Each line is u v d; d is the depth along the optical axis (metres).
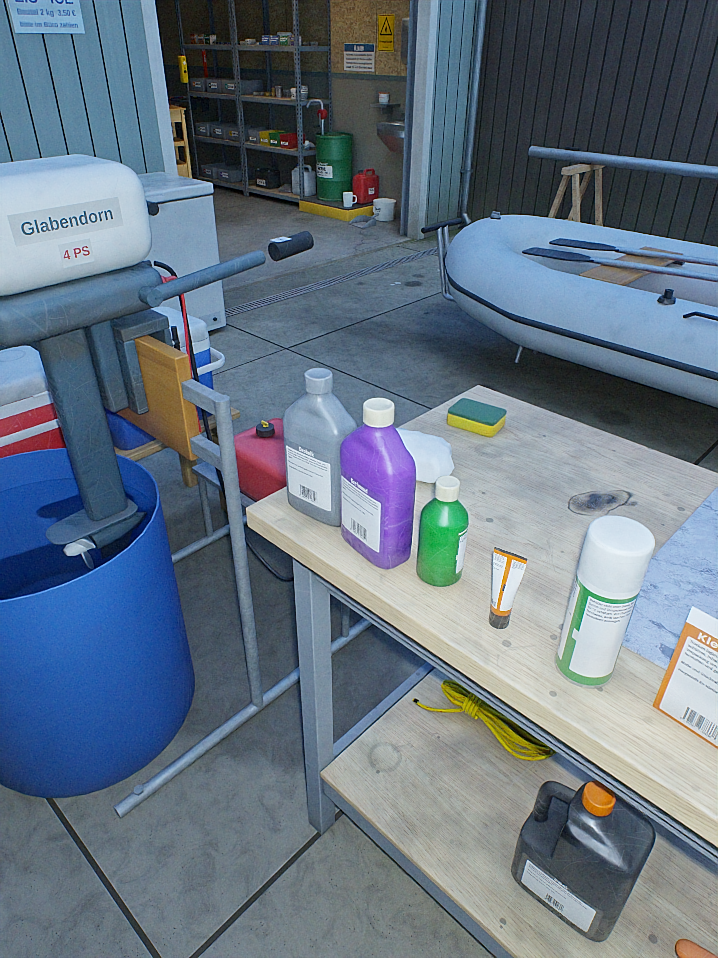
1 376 1.794
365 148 6.698
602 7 4.852
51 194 1.122
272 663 1.919
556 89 5.303
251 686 1.717
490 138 5.856
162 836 1.502
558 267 3.612
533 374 3.591
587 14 4.938
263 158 7.784
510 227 3.492
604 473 1.112
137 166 3.903
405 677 1.880
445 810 1.301
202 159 8.578
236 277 5.013
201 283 1.359
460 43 5.411
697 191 4.899
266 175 7.352
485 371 3.620
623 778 0.684
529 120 5.552
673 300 2.580
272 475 1.897
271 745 1.697
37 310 1.179
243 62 7.395
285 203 7.274
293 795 1.585
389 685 1.857
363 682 1.865
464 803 1.313
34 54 3.313
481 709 1.446
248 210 6.968
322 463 0.927
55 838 1.497
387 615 0.869
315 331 4.103
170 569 1.569
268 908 1.379
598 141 5.239
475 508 1.027
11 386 1.761
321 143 6.536
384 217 6.580
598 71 5.040
